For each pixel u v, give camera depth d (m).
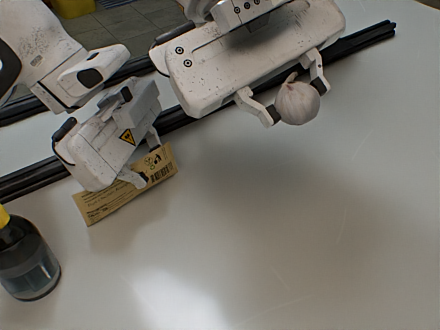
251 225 0.605
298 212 0.619
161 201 0.646
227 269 0.552
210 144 0.742
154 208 0.636
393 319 0.493
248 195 0.648
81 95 0.540
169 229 0.605
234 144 0.739
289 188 0.655
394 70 0.898
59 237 0.603
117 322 0.504
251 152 0.722
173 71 0.406
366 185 0.653
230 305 0.514
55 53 0.526
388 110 0.794
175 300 0.523
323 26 0.455
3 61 0.491
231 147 0.734
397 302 0.508
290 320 0.497
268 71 0.431
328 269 0.546
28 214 0.638
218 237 0.591
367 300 0.512
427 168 0.675
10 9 0.496
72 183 0.684
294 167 0.690
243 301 0.518
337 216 0.610
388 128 0.754
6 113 0.798
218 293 0.527
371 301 0.511
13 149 0.755
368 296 0.516
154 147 0.666
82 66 0.525
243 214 0.620
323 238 0.582
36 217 0.633
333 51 0.895
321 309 0.506
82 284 0.545
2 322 0.511
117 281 0.546
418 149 0.709
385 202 0.626
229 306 0.514
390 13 1.106
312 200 0.635
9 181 0.649
